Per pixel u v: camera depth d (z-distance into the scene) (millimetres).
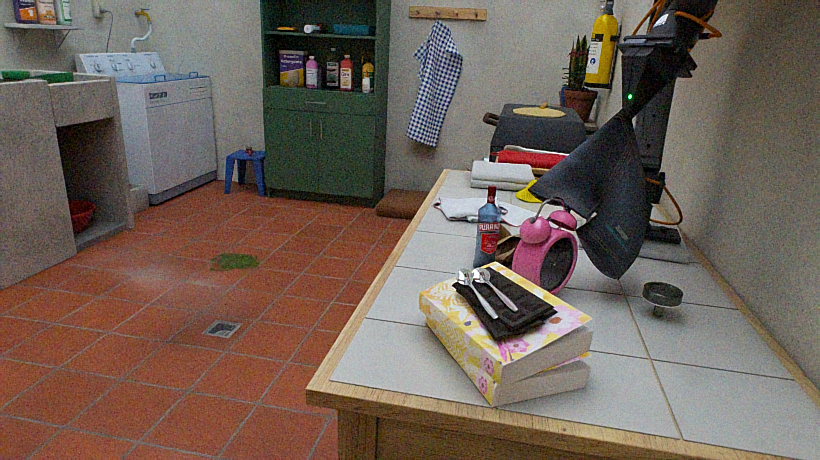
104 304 2332
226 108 4132
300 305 2411
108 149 3041
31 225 2520
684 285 958
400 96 3836
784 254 809
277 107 3687
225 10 3888
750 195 944
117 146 3023
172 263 2769
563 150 1986
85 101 2751
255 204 3774
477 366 642
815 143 760
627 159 851
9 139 2360
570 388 648
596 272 994
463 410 607
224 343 2090
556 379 634
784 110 859
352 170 3726
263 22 3543
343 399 624
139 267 2704
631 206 847
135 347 2034
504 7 3514
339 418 673
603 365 704
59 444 1551
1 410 1673
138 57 3858
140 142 3468
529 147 2007
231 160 3915
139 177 3555
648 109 1079
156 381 1846
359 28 3490
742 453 564
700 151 1219
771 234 855
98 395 1762
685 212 1272
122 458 1512
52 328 2131
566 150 1984
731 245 998
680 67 806
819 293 710
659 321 826
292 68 3757
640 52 818
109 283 2522
